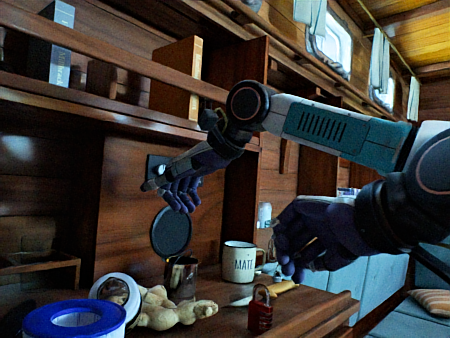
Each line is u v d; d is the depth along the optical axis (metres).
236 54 1.007
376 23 1.583
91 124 0.627
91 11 0.799
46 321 0.349
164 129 0.673
